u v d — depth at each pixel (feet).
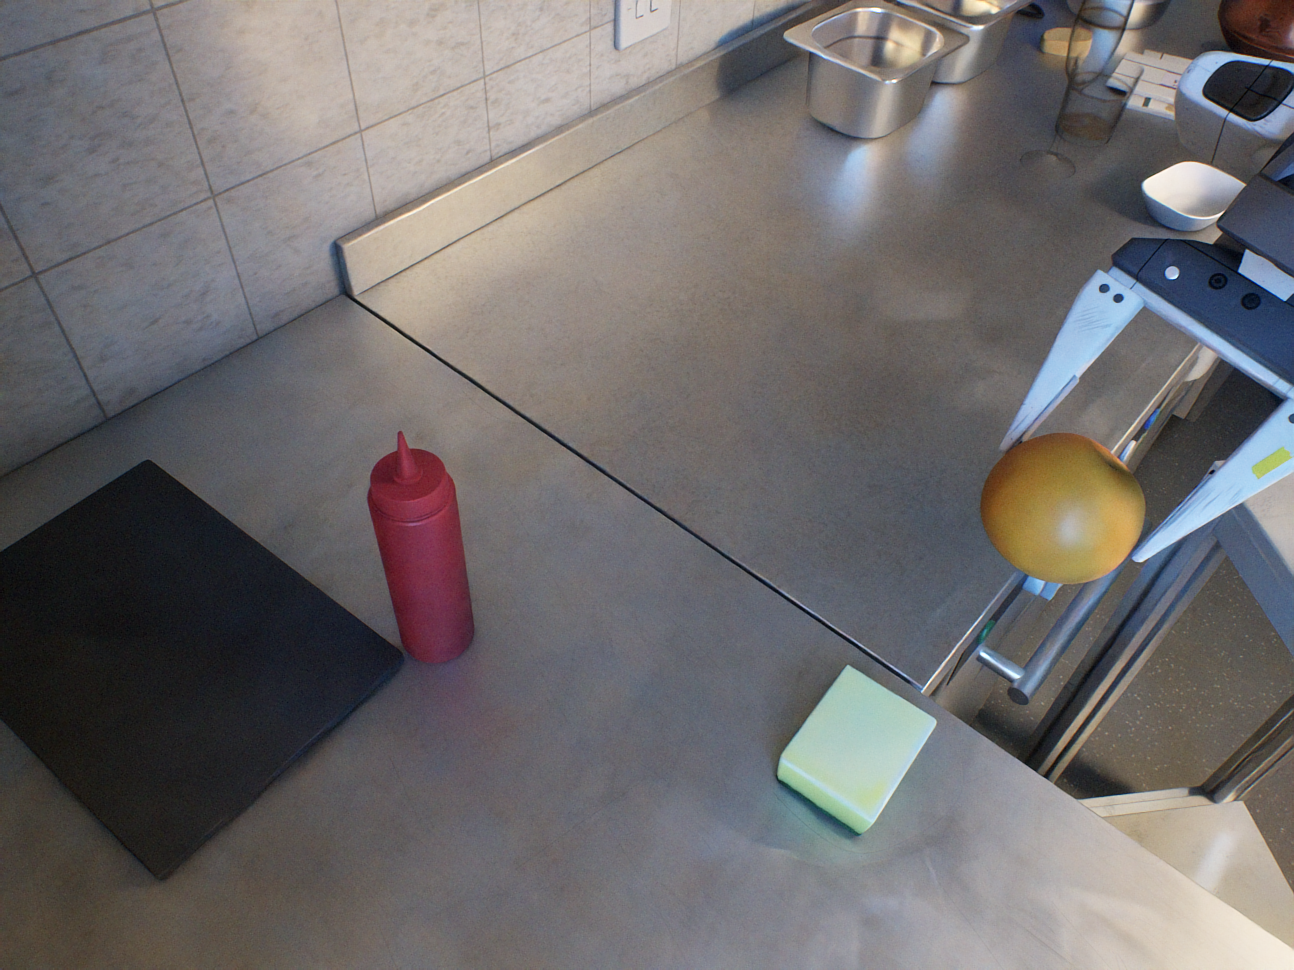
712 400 2.978
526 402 2.939
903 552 2.623
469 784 2.147
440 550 2.052
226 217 2.773
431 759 2.181
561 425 2.881
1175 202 3.810
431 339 3.108
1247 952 1.984
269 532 2.577
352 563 2.523
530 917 1.969
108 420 2.822
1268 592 2.821
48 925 1.921
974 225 3.659
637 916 1.979
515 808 2.116
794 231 3.584
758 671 2.364
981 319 3.293
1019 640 4.394
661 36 3.791
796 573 2.562
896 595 2.530
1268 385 1.436
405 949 1.920
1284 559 2.749
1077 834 2.131
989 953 1.961
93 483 2.661
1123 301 1.517
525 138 3.515
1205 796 4.863
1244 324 1.423
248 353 3.028
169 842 2.003
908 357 3.148
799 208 3.684
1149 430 5.264
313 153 2.881
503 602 2.464
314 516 2.619
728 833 2.099
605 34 3.551
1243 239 1.223
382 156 3.076
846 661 2.393
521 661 2.355
